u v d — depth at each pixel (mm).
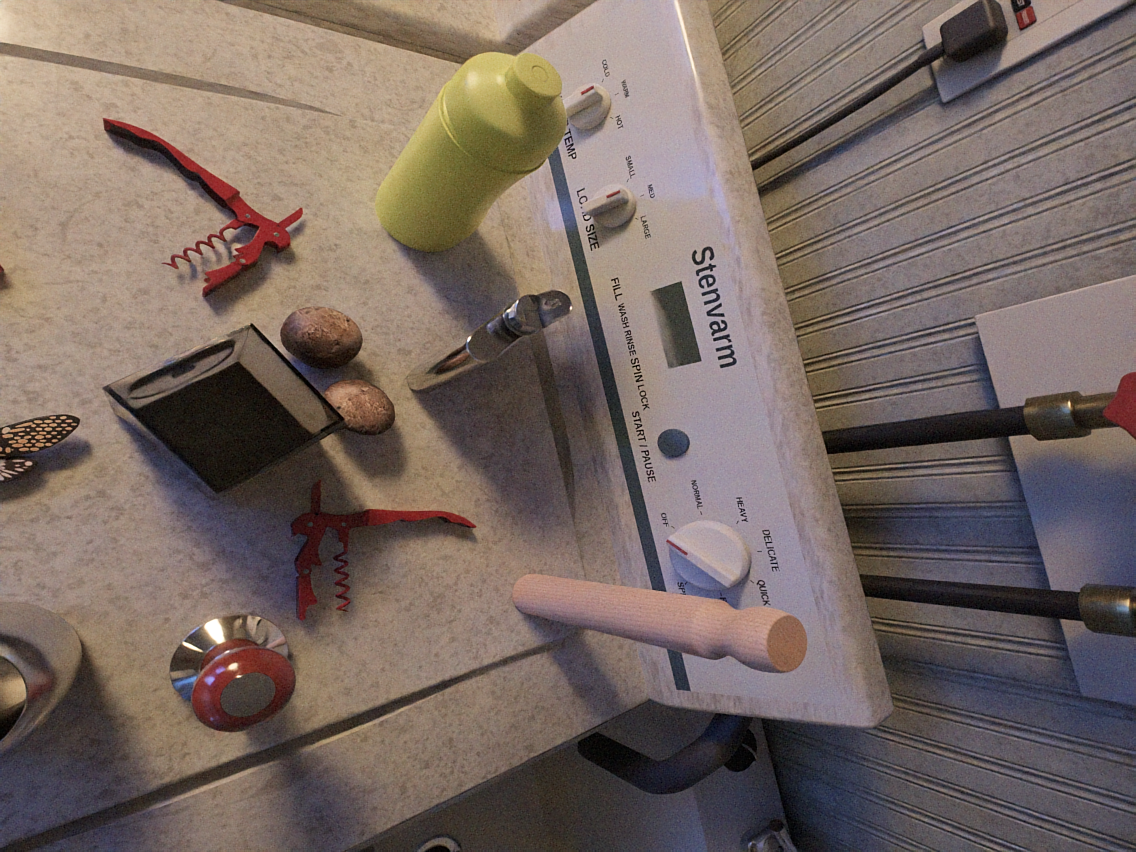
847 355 523
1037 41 383
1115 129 364
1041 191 397
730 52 569
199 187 383
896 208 472
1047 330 390
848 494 542
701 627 295
